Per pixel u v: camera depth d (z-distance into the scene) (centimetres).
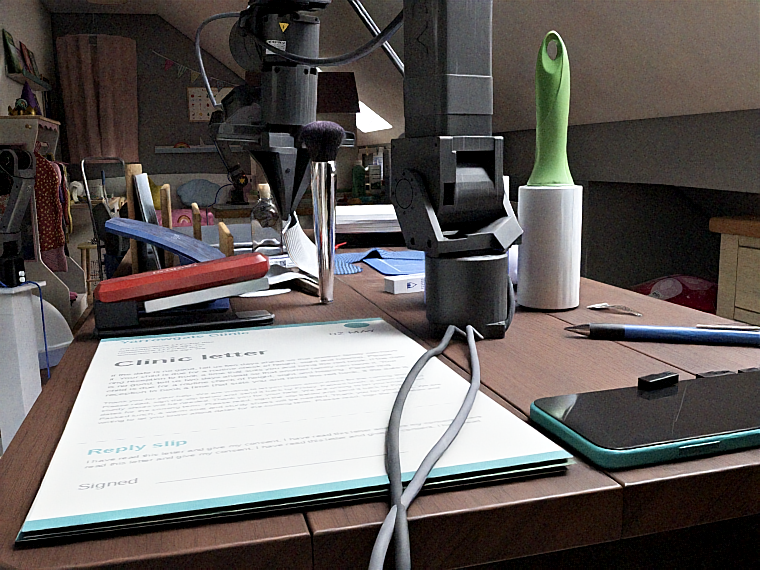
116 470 29.6
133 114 634.6
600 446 30.3
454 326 50.5
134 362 45.8
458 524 27.0
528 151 327.6
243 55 76.8
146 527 26.0
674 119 228.6
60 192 432.1
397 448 30.1
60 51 601.2
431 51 50.8
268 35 71.2
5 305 226.8
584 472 29.9
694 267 300.4
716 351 47.8
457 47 50.8
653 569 36.1
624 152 256.2
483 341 51.8
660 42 196.1
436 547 26.9
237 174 350.1
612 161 263.8
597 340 51.4
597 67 232.1
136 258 75.5
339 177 401.1
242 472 29.2
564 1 208.5
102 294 54.0
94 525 25.3
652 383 37.2
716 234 300.7
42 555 24.2
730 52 180.0
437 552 26.9
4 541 25.1
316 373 42.9
